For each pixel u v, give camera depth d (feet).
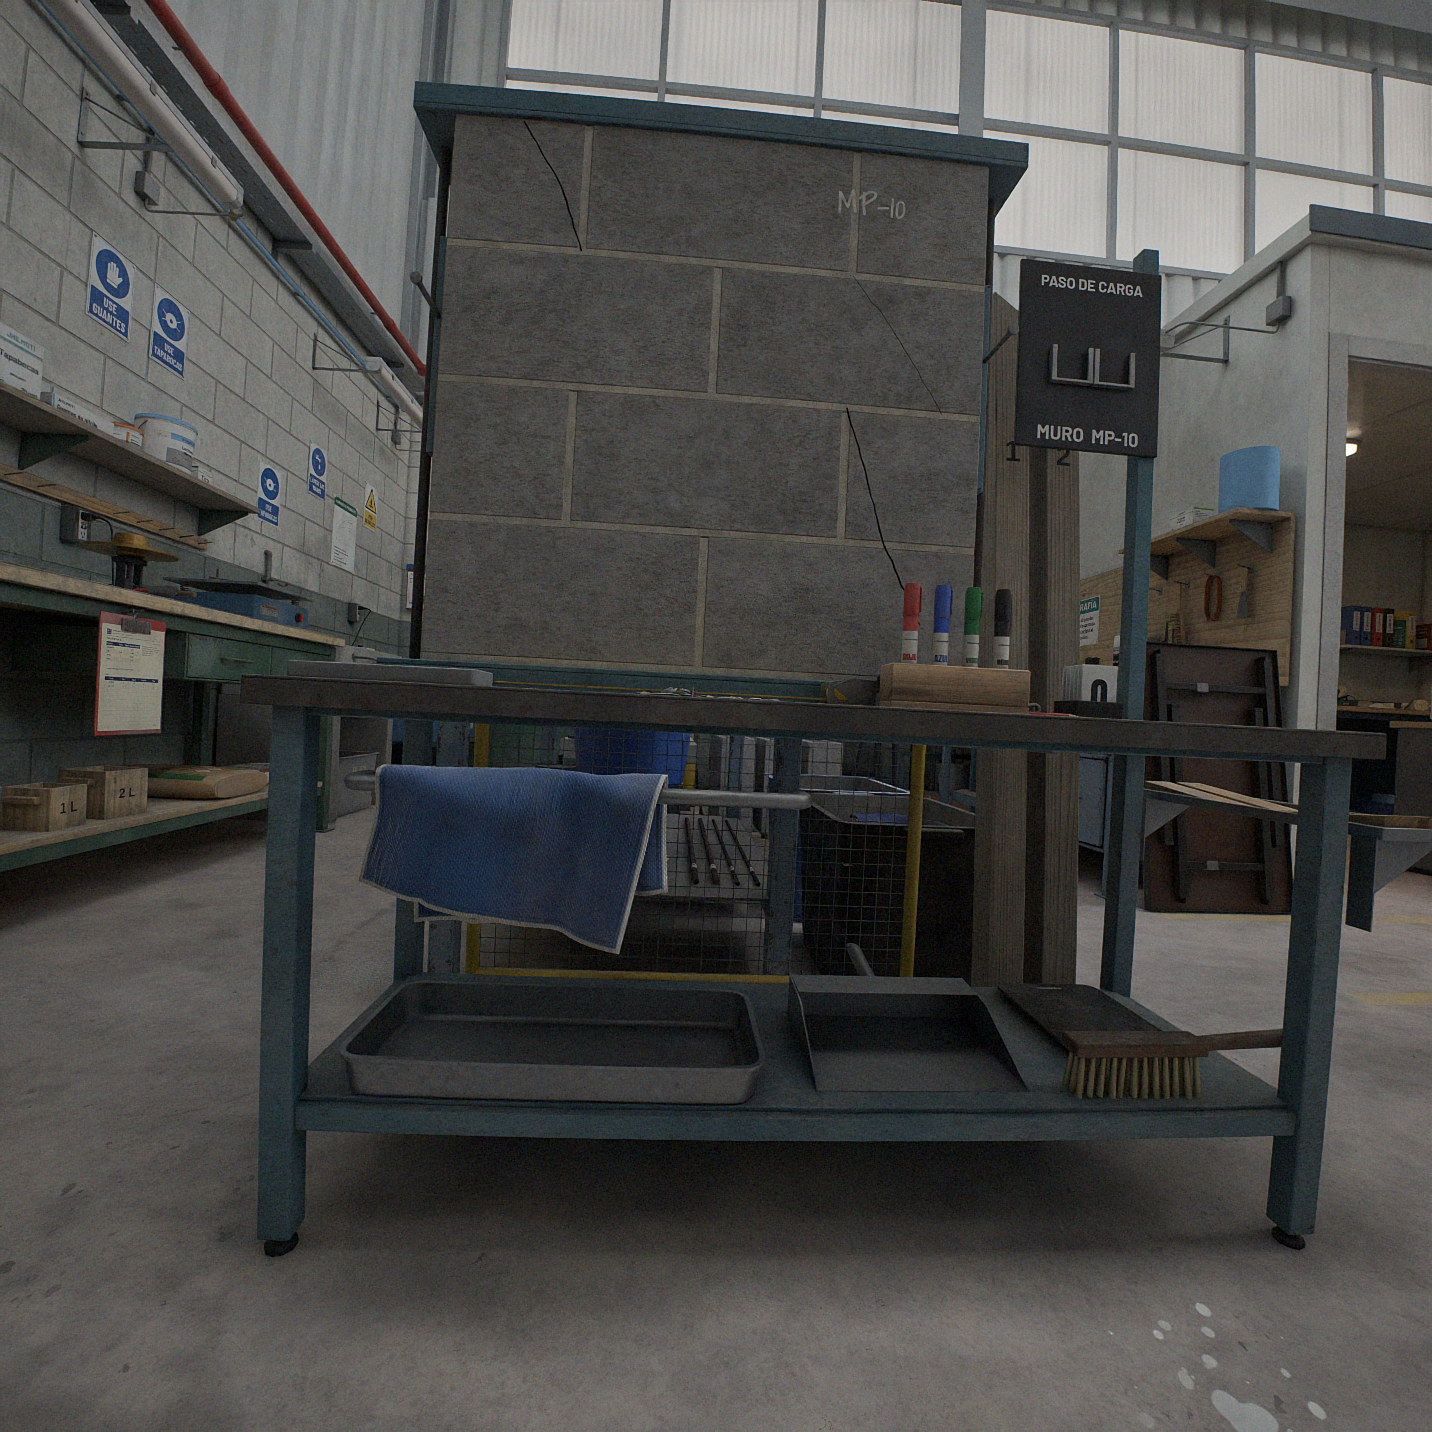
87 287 7.395
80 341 7.387
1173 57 18.426
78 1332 1.914
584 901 2.072
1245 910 7.529
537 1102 2.372
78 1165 2.617
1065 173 18.245
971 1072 2.716
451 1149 2.905
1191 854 7.575
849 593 3.229
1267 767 7.714
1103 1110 2.496
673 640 3.180
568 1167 2.836
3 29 6.140
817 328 3.211
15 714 6.893
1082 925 6.803
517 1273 2.272
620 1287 2.240
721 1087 2.392
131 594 5.788
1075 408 3.654
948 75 18.028
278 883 2.254
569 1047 2.750
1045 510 4.067
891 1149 3.065
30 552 6.961
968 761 17.006
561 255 3.136
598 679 3.141
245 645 7.583
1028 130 17.971
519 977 3.468
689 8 17.586
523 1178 2.751
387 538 15.907
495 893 2.079
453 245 3.109
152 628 6.044
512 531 3.131
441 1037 2.769
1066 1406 1.876
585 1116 2.341
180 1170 2.645
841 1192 2.764
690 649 3.185
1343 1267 2.404
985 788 3.989
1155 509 10.609
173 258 8.663
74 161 7.084
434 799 2.036
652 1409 1.830
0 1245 2.193
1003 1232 2.567
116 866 7.073
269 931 2.253
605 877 2.059
